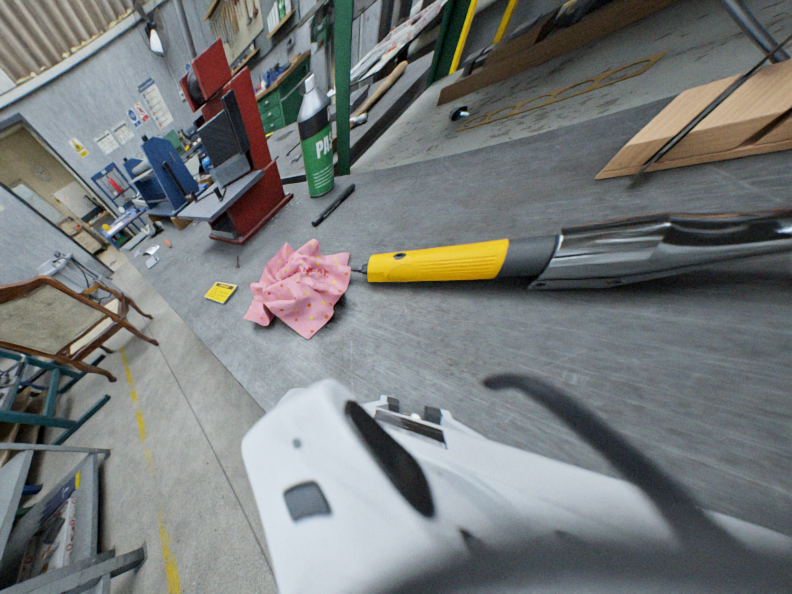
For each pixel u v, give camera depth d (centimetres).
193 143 392.0
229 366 33.4
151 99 373.3
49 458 169.3
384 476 6.1
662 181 23.8
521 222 26.7
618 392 16.7
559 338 19.3
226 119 47.6
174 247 85.5
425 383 20.8
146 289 301.3
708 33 35.5
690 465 14.6
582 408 5.0
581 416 5.0
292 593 7.7
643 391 16.4
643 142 23.9
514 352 19.7
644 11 42.6
